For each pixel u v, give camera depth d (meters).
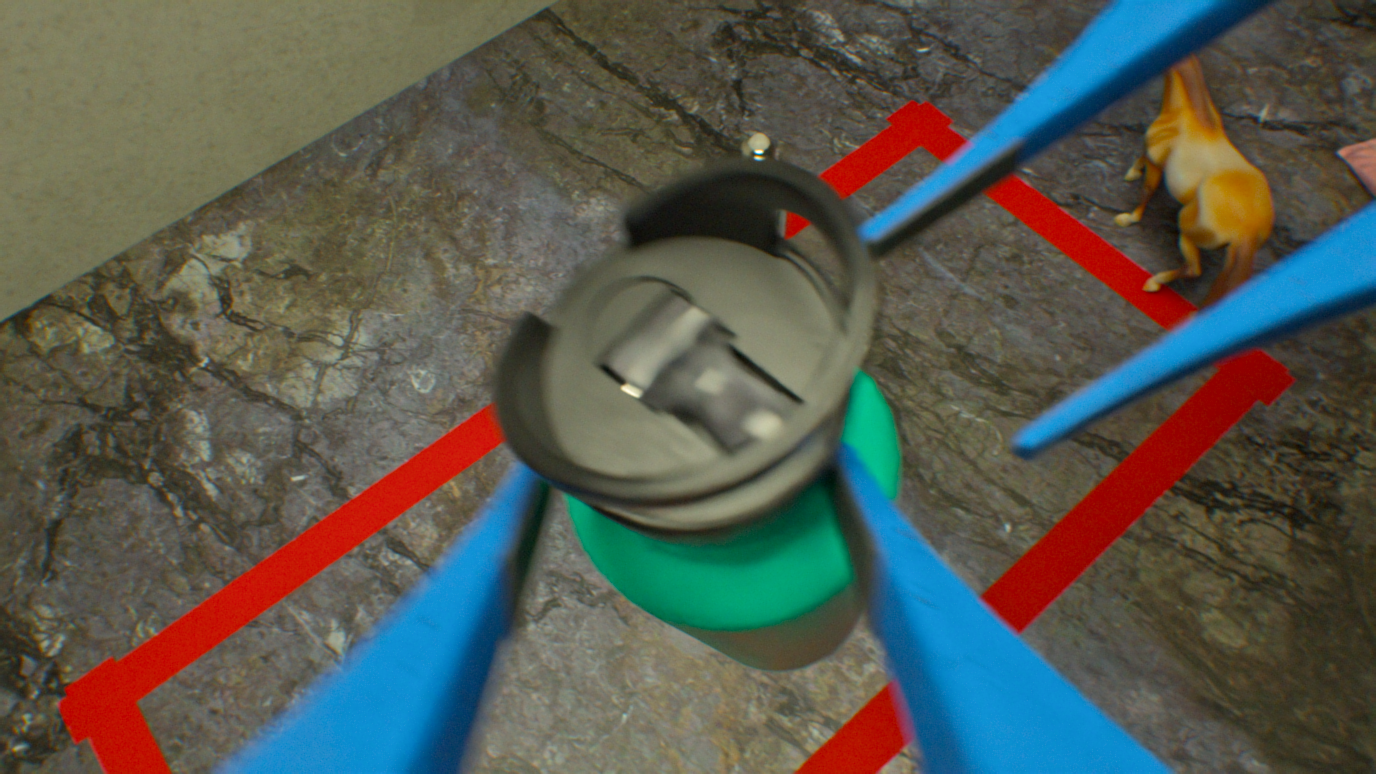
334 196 0.818
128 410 0.724
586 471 0.110
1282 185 0.771
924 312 0.730
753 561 0.171
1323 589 0.613
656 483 0.107
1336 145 0.789
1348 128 0.797
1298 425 0.669
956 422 0.684
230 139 0.880
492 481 0.680
